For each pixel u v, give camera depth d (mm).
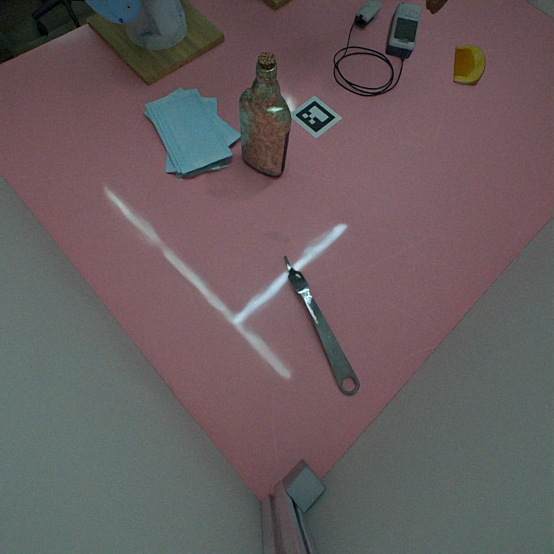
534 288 379
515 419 237
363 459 358
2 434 141
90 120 549
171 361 433
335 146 560
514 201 544
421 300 479
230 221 503
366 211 522
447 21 674
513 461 210
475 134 585
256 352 443
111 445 204
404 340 459
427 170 555
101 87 573
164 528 188
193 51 592
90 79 577
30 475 138
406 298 479
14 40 1766
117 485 180
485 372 314
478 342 374
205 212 505
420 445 298
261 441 408
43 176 510
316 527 320
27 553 115
